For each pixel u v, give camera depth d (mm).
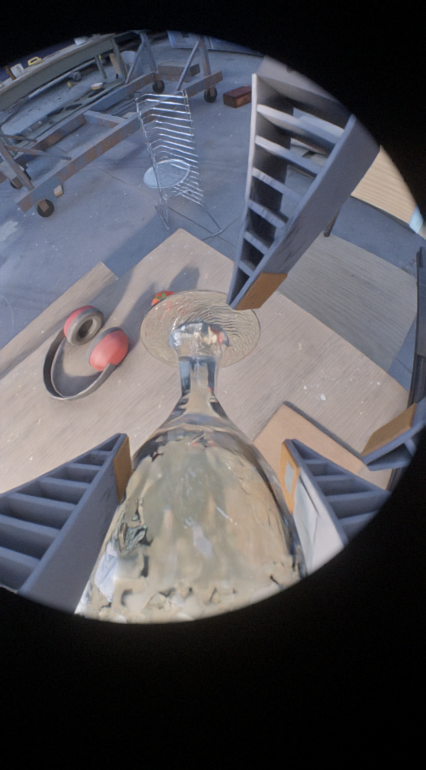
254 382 432
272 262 77
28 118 3670
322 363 413
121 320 563
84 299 1000
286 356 435
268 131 74
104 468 74
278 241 71
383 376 374
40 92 4005
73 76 3806
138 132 2380
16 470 478
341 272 762
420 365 336
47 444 485
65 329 518
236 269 85
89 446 462
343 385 388
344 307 715
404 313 652
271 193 83
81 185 2207
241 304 86
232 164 1791
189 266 575
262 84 67
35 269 1871
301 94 60
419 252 422
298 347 436
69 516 58
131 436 450
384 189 577
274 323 466
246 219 79
